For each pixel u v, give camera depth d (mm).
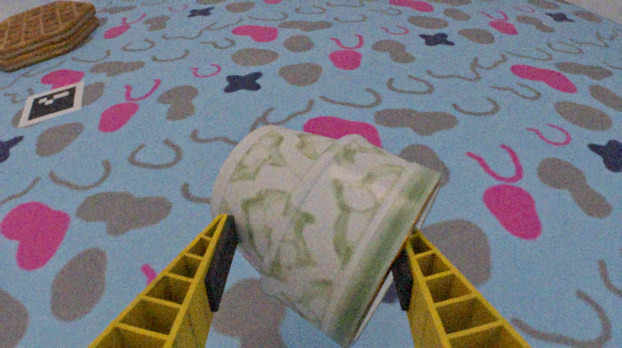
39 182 289
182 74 417
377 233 101
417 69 410
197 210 264
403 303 99
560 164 289
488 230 243
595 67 418
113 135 334
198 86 395
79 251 237
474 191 270
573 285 209
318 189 110
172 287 95
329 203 108
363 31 493
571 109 349
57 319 200
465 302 84
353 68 414
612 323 188
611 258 221
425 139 317
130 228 252
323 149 124
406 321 199
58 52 476
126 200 272
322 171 112
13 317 199
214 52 457
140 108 367
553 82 389
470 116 341
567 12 564
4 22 522
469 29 497
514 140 314
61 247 240
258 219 118
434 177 115
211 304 99
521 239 236
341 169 113
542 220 247
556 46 460
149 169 298
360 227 103
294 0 598
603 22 537
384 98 366
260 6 581
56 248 239
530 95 368
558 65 419
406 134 323
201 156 308
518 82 388
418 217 102
